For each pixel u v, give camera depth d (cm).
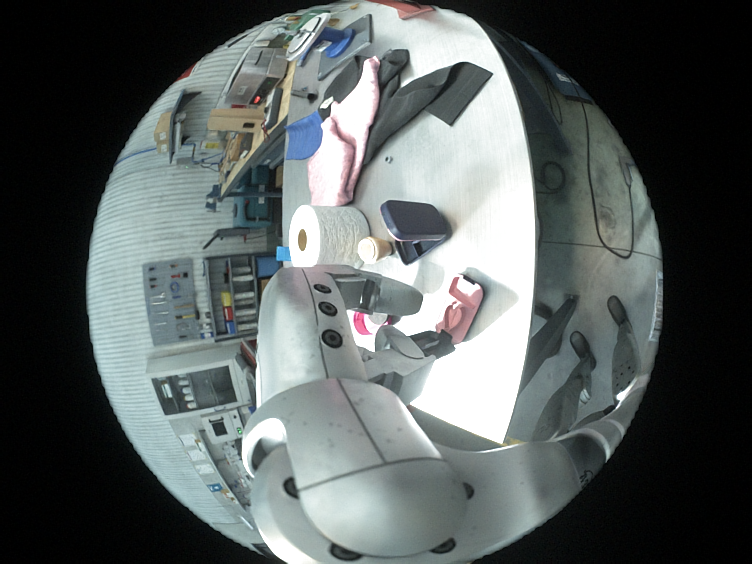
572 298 87.6
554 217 90.2
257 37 58.1
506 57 32.1
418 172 36.5
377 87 36.8
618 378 30.2
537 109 53.1
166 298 224.1
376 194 43.9
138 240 192.7
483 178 29.0
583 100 54.4
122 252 177.7
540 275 99.3
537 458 5.0
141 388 197.2
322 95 54.0
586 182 74.3
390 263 43.4
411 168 37.3
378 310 17.8
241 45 62.8
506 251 28.3
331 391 6.6
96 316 145.4
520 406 109.3
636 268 60.8
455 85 27.8
